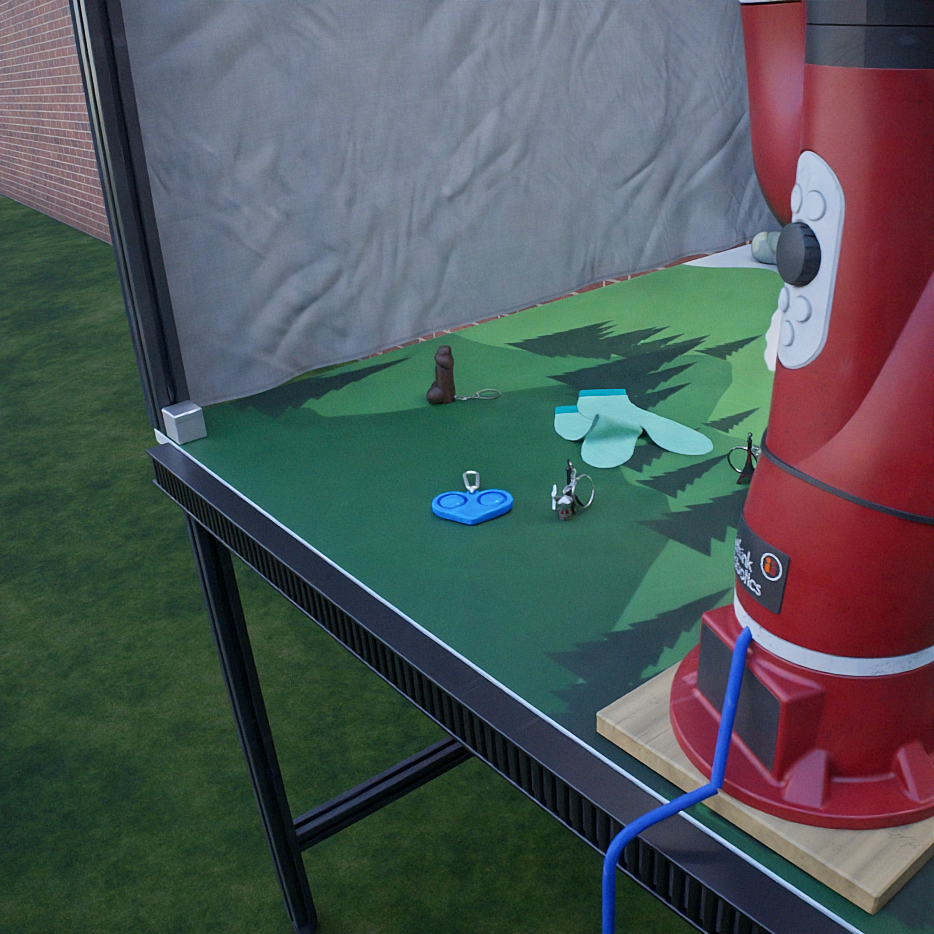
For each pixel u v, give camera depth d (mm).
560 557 852
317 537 917
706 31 1575
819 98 444
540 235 1492
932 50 408
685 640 731
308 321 1309
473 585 824
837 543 497
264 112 1177
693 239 1724
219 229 1174
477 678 716
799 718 535
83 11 962
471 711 685
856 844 515
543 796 649
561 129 1461
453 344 1384
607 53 1473
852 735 537
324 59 1192
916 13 401
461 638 757
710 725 603
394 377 1283
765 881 524
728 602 770
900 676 522
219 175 1152
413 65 1277
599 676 701
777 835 532
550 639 747
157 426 1184
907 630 507
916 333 454
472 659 732
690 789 584
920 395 456
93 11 962
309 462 1068
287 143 1208
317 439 1122
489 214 1420
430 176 1348
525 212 1458
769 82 612
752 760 570
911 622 504
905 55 410
